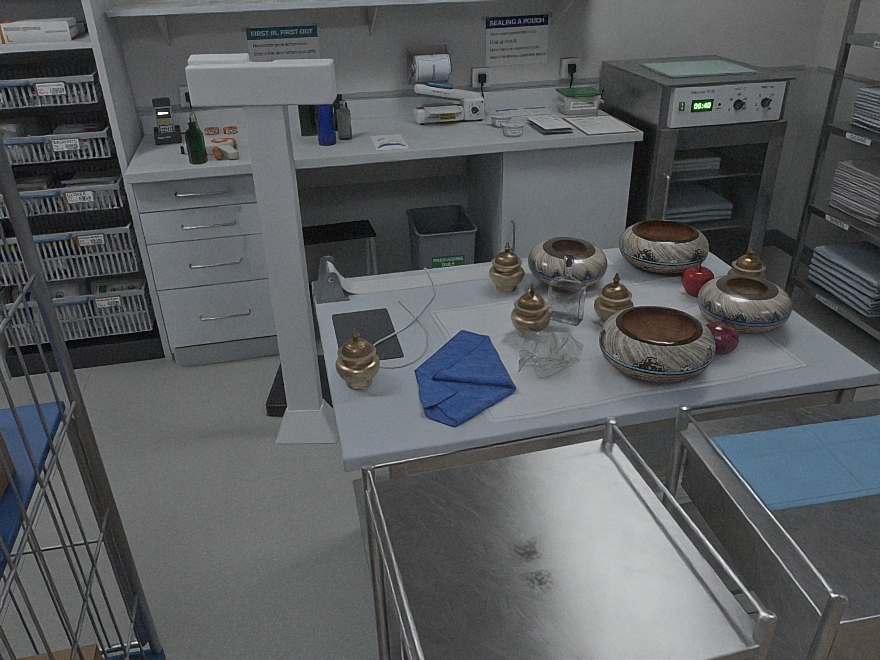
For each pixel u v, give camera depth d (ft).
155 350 10.605
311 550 7.340
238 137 10.131
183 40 10.016
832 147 12.172
